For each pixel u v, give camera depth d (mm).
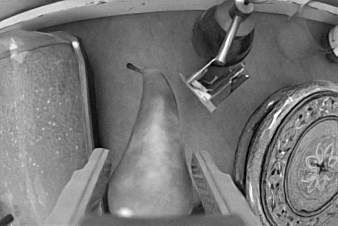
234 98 300
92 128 252
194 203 305
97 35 307
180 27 302
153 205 124
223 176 115
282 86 297
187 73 303
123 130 307
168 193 129
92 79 297
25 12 261
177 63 303
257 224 75
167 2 273
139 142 146
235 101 300
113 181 139
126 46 306
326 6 241
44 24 295
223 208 88
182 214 133
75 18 295
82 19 303
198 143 303
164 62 304
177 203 130
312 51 293
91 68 308
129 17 305
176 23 302
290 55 295
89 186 100
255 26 297
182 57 303
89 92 252
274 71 297
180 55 303
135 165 138
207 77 302
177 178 136
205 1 271
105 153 139
